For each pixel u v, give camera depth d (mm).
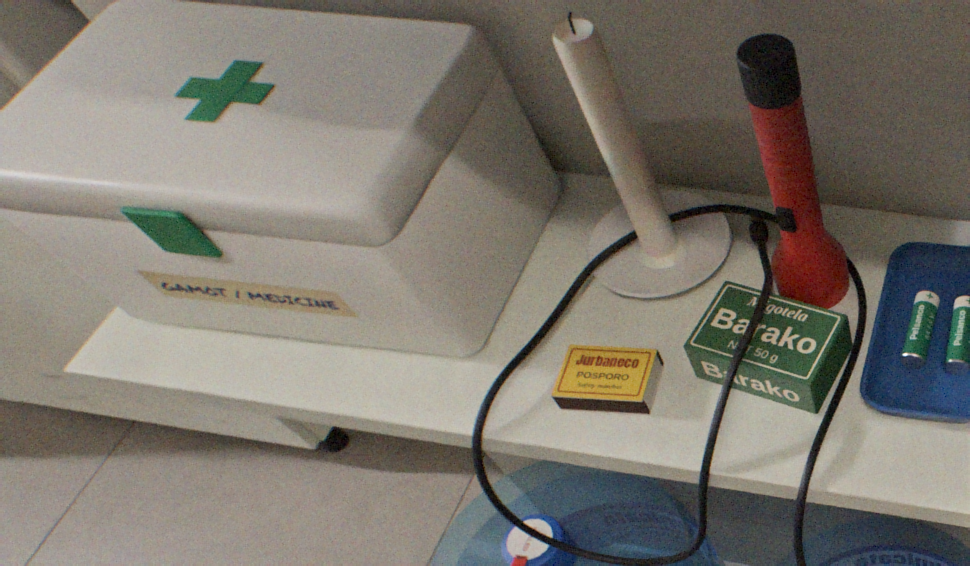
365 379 513
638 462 484
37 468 1399
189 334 532
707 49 494
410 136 443
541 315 535
